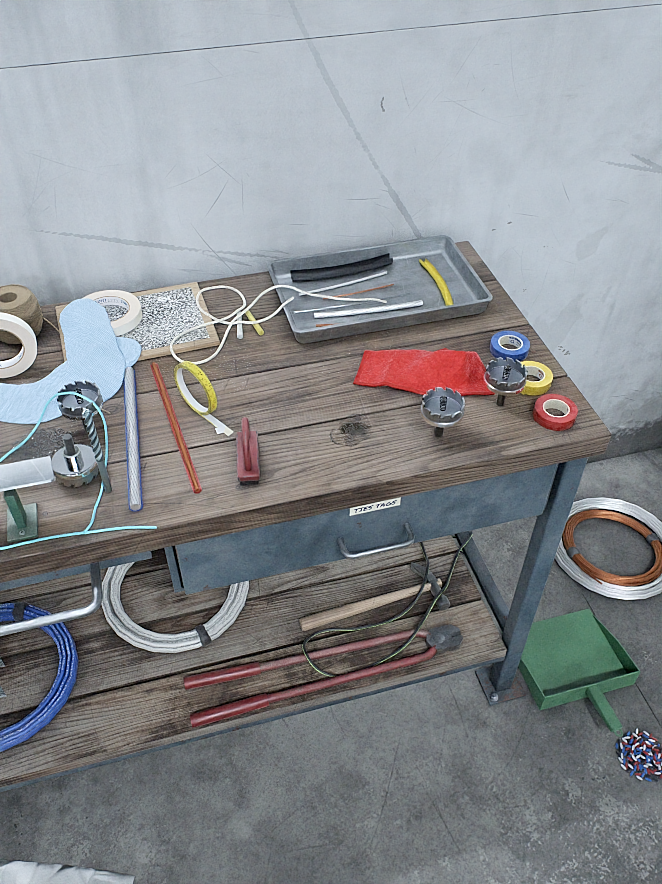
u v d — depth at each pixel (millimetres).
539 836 1641
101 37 1232
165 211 1458
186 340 1389
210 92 1334
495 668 1825
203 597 1804
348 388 1319
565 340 1978
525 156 1583
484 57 1420
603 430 1252
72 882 1578
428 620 1764
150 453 1215
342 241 1605
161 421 1263
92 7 1201
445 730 1797
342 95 1398
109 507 1140
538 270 1797
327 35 1321
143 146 1366
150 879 1583
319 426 1256
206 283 1526
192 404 1280
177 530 1126
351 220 1577
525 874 1591
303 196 1512
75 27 1213
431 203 1599
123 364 1332
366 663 1691
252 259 1577
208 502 1147
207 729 1600
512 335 1389
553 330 1942
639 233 1802
